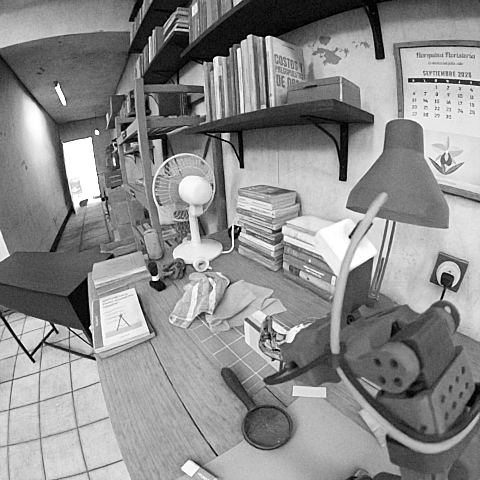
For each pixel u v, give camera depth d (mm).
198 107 1157
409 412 59
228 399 348
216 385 379
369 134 493
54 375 1024
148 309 601
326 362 108
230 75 581
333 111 360
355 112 397
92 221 4444
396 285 536
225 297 625
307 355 133
